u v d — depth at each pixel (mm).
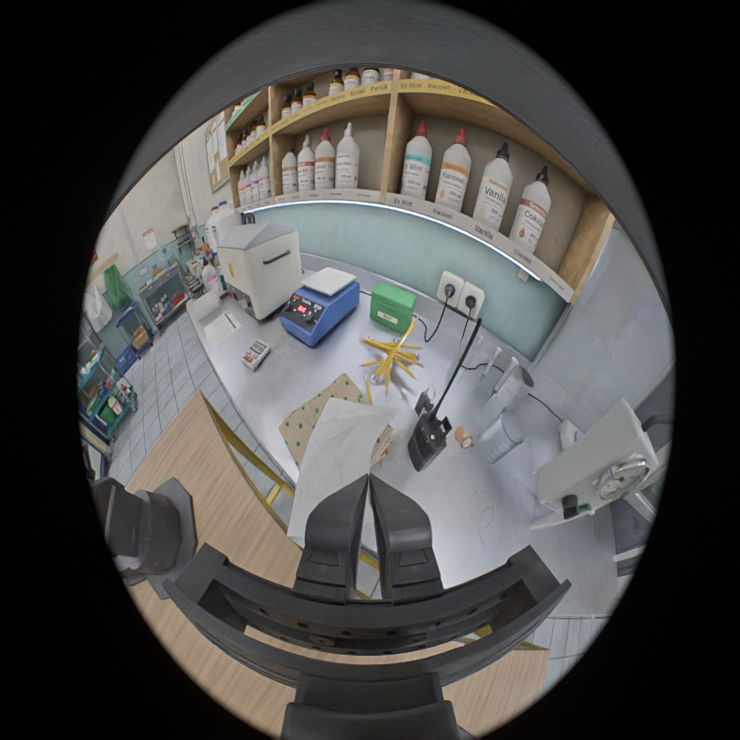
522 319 417
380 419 225
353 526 62
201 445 245
